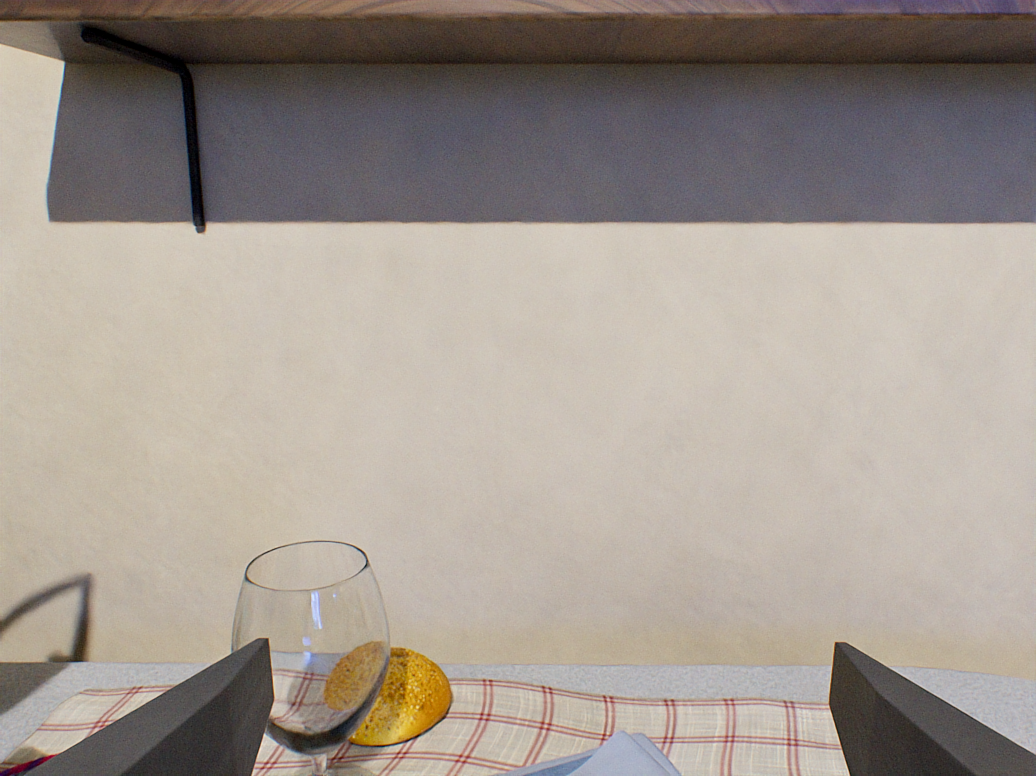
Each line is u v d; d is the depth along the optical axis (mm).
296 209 596
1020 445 627
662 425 626
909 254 599
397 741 482
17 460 636
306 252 602
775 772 466
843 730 115
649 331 612
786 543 645
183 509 643
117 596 658
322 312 611
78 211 598
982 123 581
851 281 604
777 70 575
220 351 617
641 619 658
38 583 656
